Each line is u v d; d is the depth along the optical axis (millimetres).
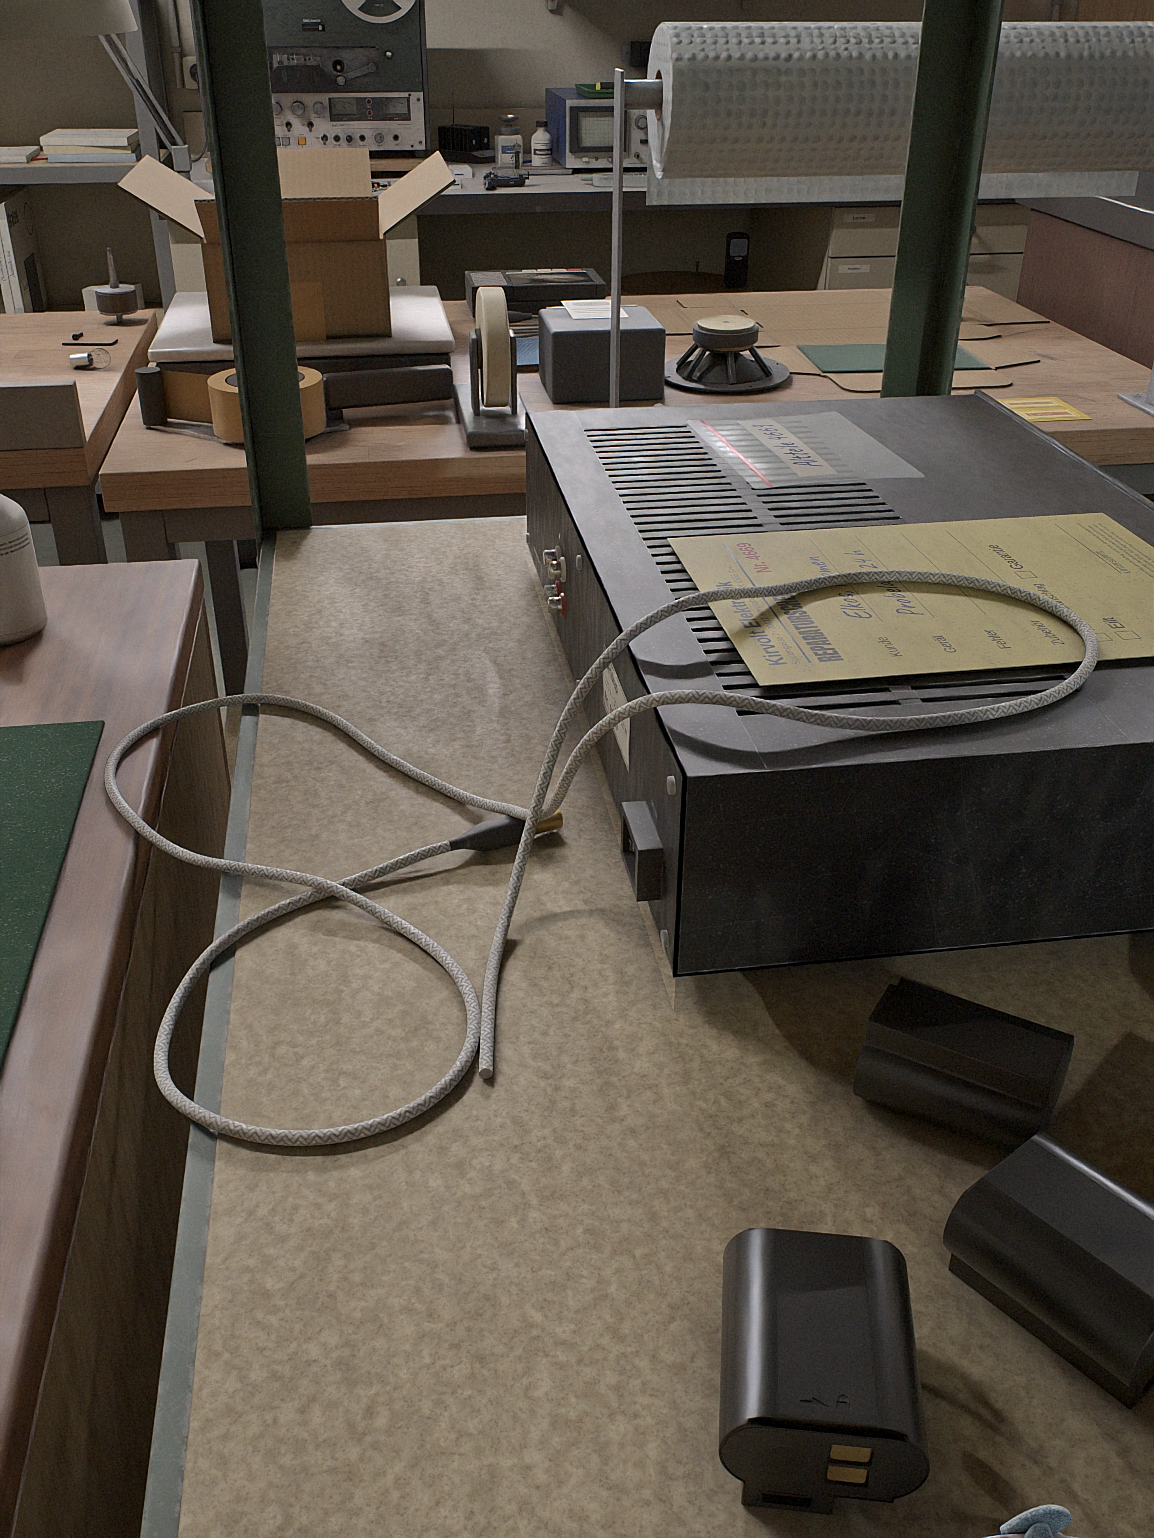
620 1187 414
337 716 664
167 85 3225
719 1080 454
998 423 786
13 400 1282
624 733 542
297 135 2949
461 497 1331
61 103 3210
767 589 552
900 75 1192
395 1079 454
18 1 797
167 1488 333
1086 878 488
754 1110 442
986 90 808
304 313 1451
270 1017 481
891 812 461
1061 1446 342
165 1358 364
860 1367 324
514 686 703
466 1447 341
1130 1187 415
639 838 487
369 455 1294
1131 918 501
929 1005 437
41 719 679
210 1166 422
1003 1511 328
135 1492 490
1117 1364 340
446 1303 378
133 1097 537
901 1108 432
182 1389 356
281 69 2854
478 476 1302
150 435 1347
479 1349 366
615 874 557
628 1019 480
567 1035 473
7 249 3064
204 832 791
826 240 2997
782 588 557
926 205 865
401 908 537
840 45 1186
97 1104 475
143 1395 515
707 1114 441
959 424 784
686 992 493
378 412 1419
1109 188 1370
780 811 454
